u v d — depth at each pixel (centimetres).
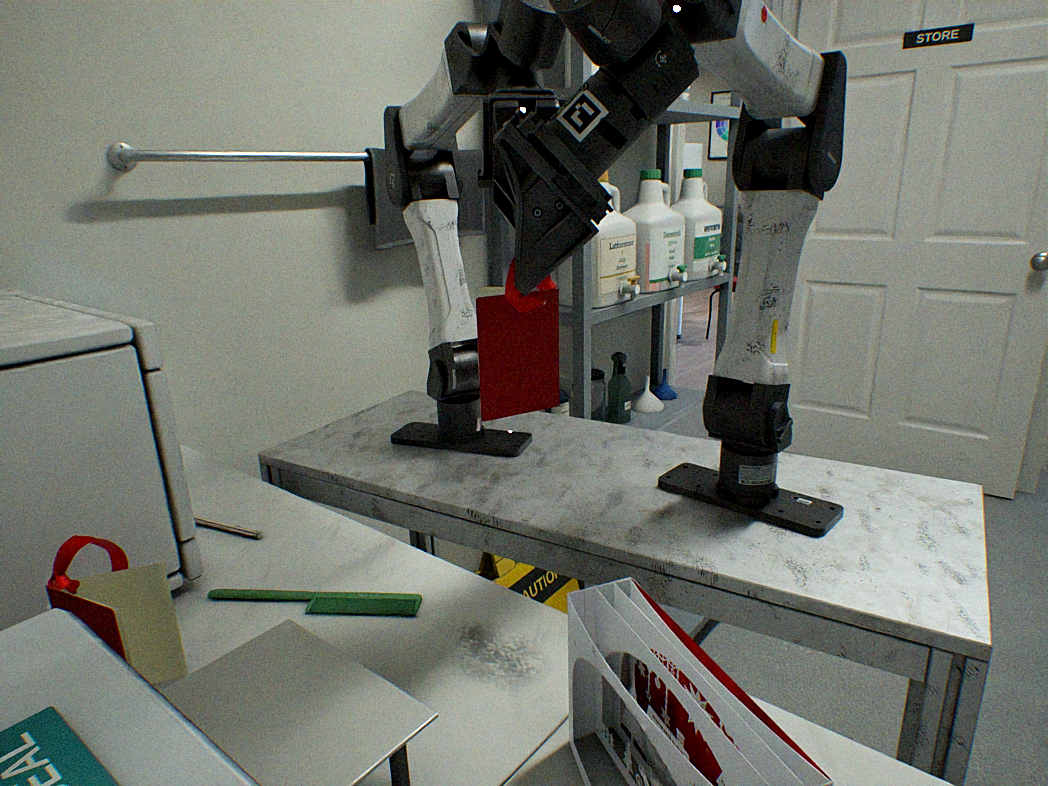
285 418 123.3
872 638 59.6
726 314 203.4
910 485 82.3
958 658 56.9
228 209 108.7
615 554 70.9
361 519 141.4
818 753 47.1
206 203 105.9
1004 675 181.1
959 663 57.0
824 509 75.0
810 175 67.1
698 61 58.0
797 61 62.9
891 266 278.0
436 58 136.0
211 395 111.8
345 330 130.2
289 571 70.9
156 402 61.6
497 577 142.3
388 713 44.6
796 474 86.2
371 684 47.2
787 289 71.6
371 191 124.7
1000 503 272.3
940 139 257.6
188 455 102.2
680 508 78.3
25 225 88.5
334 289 126.7
